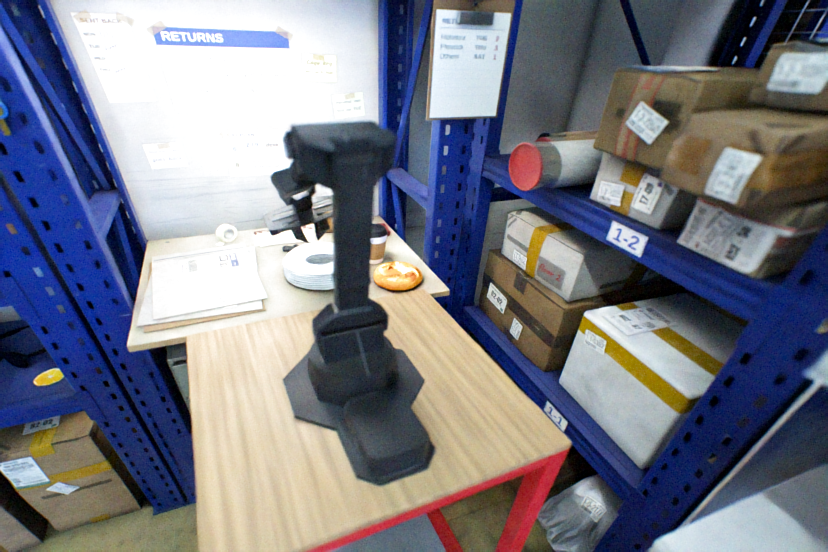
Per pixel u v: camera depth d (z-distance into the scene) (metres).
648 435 0.828
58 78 0.951
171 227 1.291
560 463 0.646
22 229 0.751
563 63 1.435
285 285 1.026
